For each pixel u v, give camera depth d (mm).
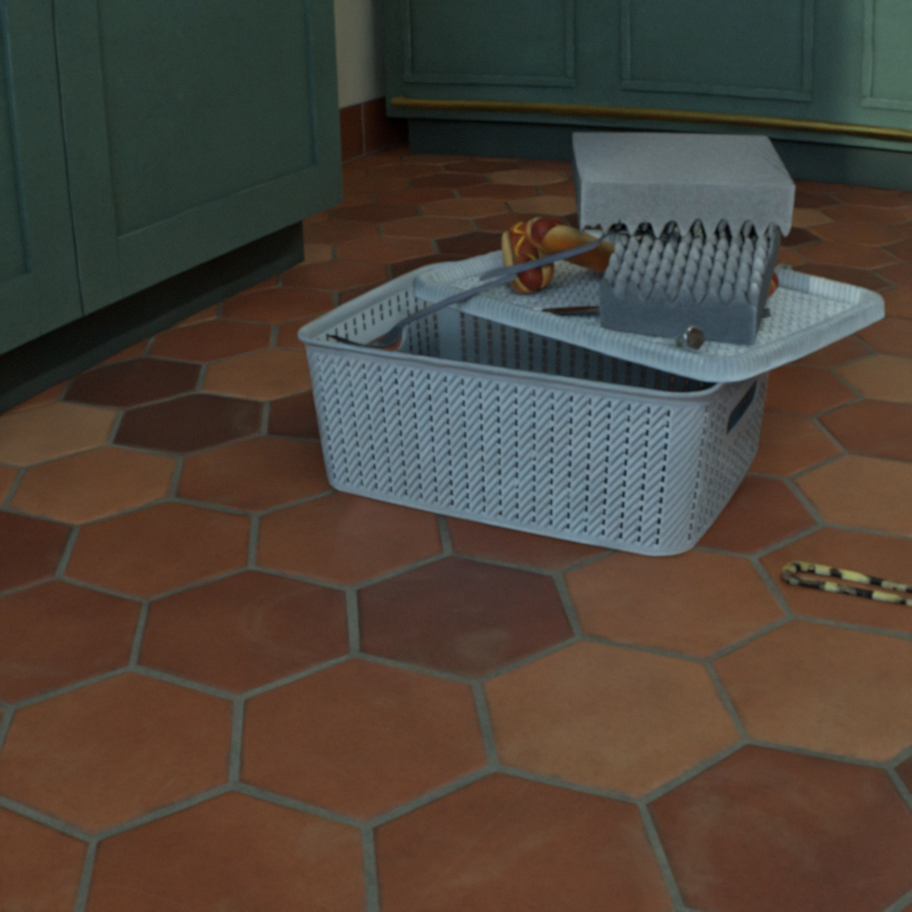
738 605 882
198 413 1275
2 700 793
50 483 1121
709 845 644
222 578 947
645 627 860
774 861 628
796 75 2265
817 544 964
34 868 637
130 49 1304
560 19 2427
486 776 712
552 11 2427
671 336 990
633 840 653
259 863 645
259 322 1571
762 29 2258
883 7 2137
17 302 1199
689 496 931
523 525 997
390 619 883
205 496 1086
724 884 615
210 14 1429
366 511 1048
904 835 636
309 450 1174
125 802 693
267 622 884
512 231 1200
